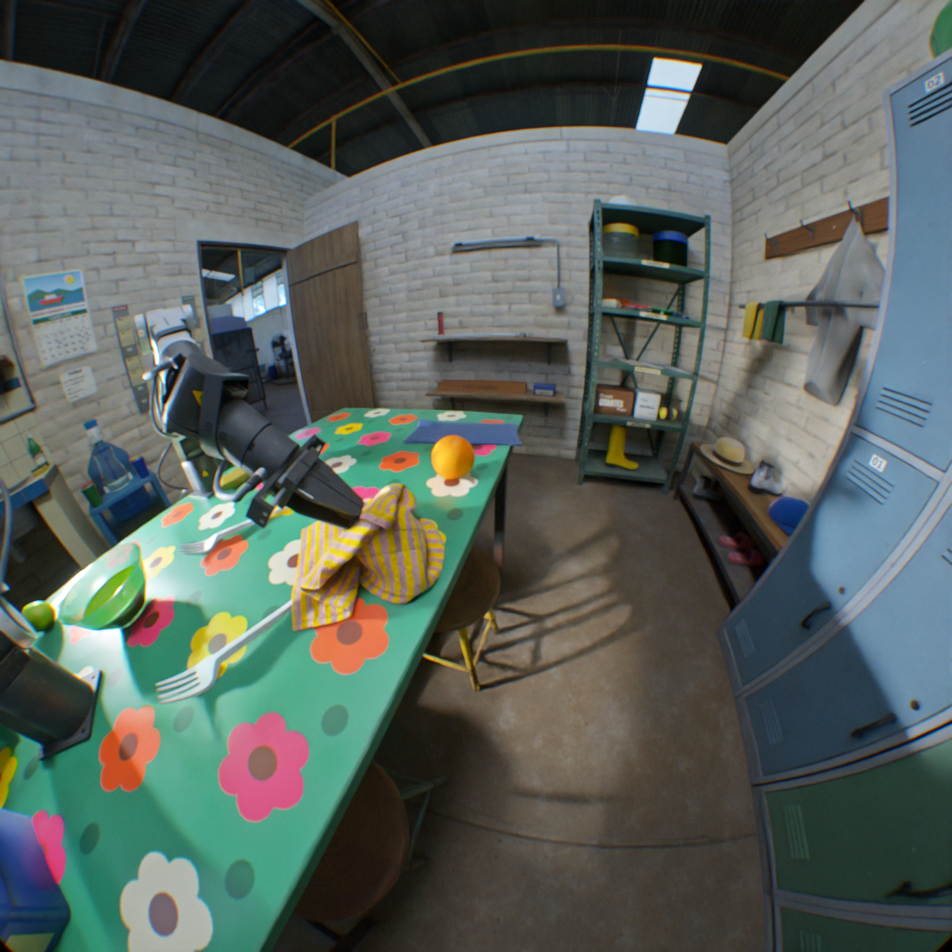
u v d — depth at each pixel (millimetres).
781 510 641
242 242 1259
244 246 1290
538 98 2033
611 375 1739
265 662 176
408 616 245
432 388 2205
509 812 359
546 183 1208
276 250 1588
